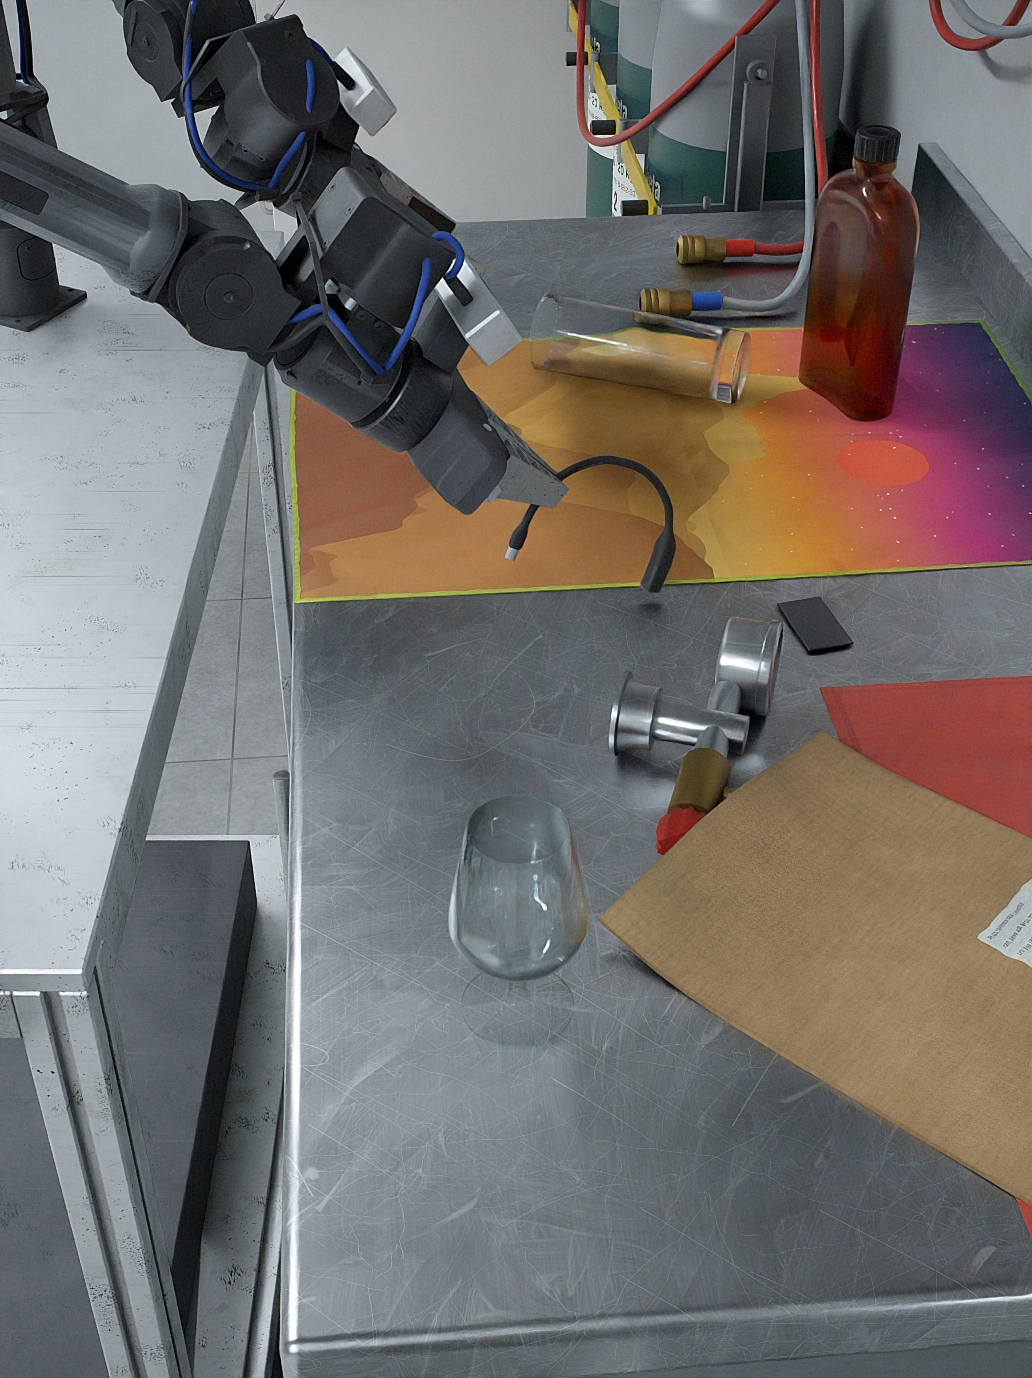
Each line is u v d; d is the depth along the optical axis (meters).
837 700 1.052
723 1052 0.832
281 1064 1.790
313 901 0.916
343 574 1.165
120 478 1.260
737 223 1.649
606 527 1.212
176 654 1.109
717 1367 0.863
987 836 0.949
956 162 1.607
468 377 1.394
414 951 0.886
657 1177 0.775
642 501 1.239
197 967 1.762
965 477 1.265
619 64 2.075
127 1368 1.088
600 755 1.012
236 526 2.912
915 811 0.965
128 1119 0.977
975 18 1.327
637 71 2.035
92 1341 1.426
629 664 1.084
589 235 1.627
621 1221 0.756
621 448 1.301
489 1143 0.790
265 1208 1.650
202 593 1.213
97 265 1.564
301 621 1.124
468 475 0.961
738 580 1.157
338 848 0.949
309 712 1.046
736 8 1.730
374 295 0.930
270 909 1.971
